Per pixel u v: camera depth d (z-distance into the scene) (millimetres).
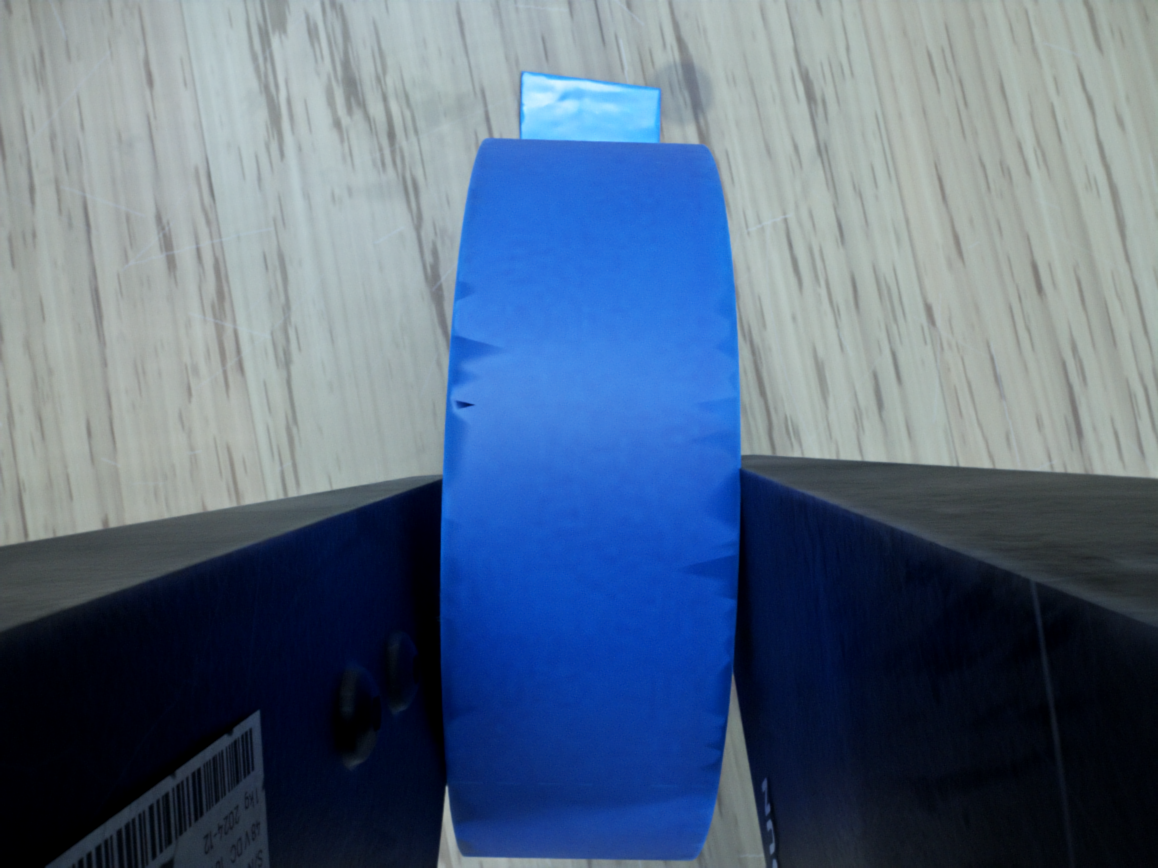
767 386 171
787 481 63
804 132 174
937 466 68
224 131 172
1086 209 174
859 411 171
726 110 174
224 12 173
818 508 50
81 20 172
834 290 172
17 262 170
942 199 173
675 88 174
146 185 171
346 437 169
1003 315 173
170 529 57
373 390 170
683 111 173
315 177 171
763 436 171
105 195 171
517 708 84
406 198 172
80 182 171
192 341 170
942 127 174
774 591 67
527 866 166
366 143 172
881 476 62
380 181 172
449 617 82
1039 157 174
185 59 172
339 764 57
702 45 174
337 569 59
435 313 171
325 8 173
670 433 82
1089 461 172
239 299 170
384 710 68
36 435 168
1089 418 172
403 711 74
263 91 172
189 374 169
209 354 170
